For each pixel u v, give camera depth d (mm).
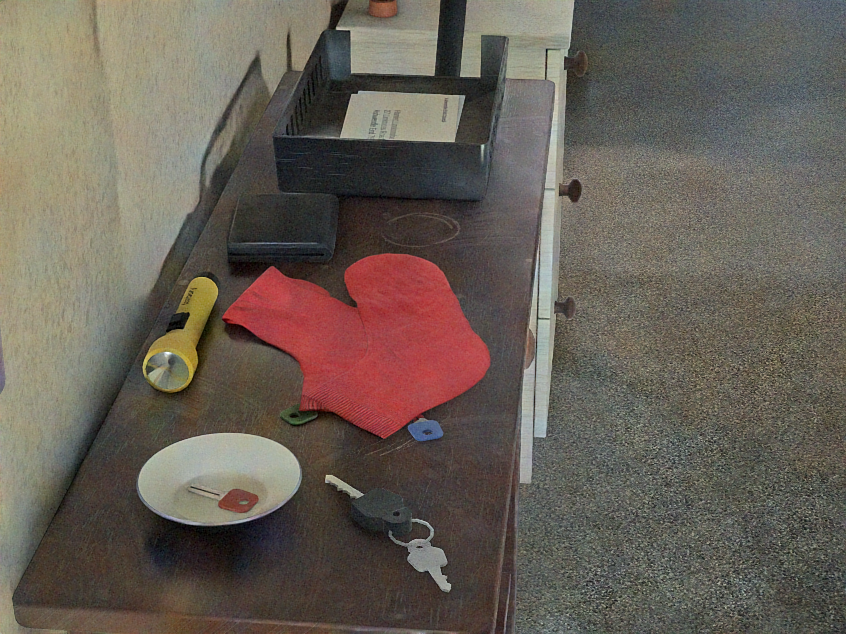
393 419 1217
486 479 1156
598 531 2460
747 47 4304
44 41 1117
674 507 2513
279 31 1929
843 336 2973
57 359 1178
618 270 3199
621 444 2665
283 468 1135
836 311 3054
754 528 2466
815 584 2349
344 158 1545
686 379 2842
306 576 1060
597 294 3113
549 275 2398
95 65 1232
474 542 1092
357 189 1561
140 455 1183
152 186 1408
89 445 1265
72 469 1226
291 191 1569
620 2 4628
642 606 2307
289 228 1466
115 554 1081
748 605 2308
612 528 2466
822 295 3109
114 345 1319
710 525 2473
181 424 1218
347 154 1543
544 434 2525
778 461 2622
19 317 1095
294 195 1528
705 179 3573
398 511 1104
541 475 2588
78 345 1225
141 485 1108
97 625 1038
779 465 2612
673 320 3025
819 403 2774
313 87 1742
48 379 1160
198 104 1556
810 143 3747
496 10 2299
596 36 4380
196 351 1266
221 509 1111
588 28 4436
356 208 1545
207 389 1262
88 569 1067
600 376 2851
